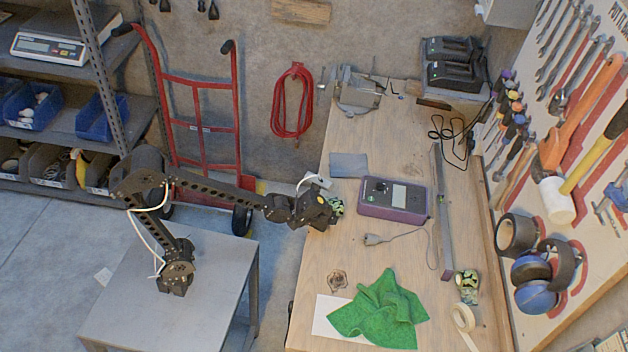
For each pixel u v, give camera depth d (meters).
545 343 1.029
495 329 1.298
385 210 1.502
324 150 1.755
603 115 0.931
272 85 2.313
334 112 1.927
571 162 1.024
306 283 1.342
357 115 1.929
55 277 2.244
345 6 1.963
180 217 2.571
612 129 0.826
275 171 2.769
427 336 1.263
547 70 1.223
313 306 1.292
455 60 1.831
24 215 2.480
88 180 2.444
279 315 2.218
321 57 2.158
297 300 1.300
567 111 1.079
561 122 1.015
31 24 1.902
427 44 1.886
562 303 0.968
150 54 2.262
